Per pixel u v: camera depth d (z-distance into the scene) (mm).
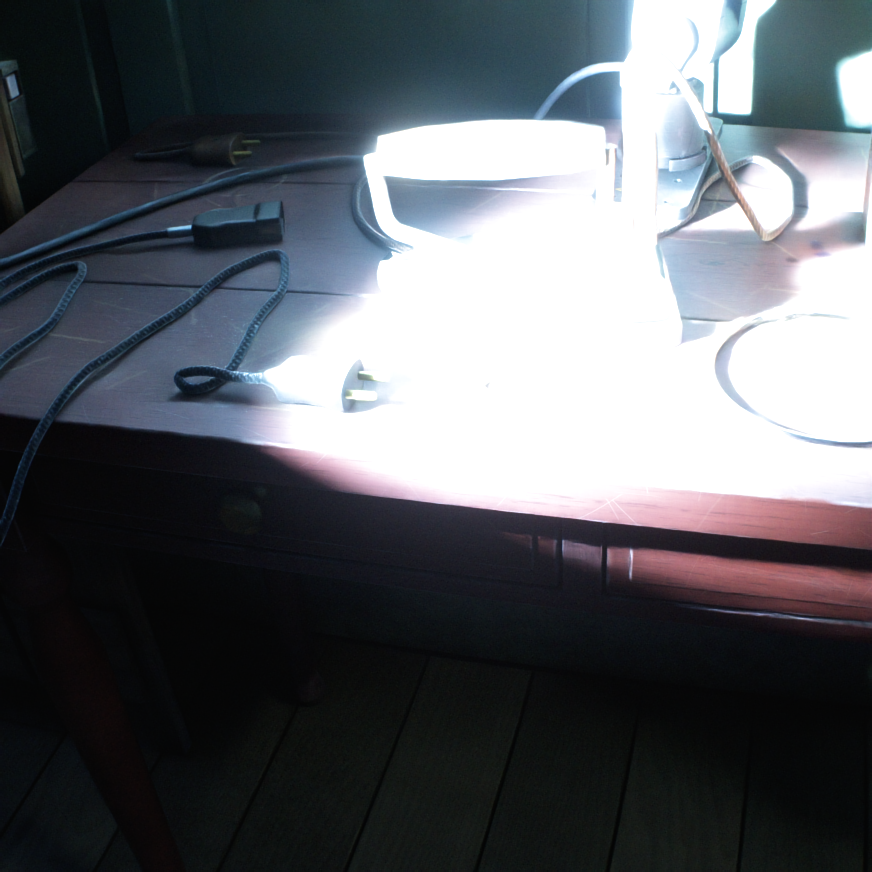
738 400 561
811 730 1293
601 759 1290
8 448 620
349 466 554
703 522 514
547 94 991
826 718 1306
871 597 588
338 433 563
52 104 1136
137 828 962
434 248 628
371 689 1413
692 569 611
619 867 1160
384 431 561
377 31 998
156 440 581
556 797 1248
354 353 629
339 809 1255
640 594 636
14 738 1369
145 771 947
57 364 647
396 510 645
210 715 1391
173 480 682
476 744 1325
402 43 999
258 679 1440
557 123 583
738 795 1225
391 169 594
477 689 1401
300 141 947
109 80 1112
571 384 585
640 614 645
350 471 556
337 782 1289
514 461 532
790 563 589
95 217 842
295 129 976
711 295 657
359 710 1384
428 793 1267
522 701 1378
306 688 1373
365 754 1323
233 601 1511
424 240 625
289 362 584
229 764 1321
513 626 1388
